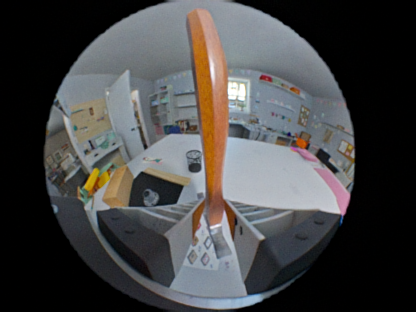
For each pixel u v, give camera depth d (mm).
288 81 812
